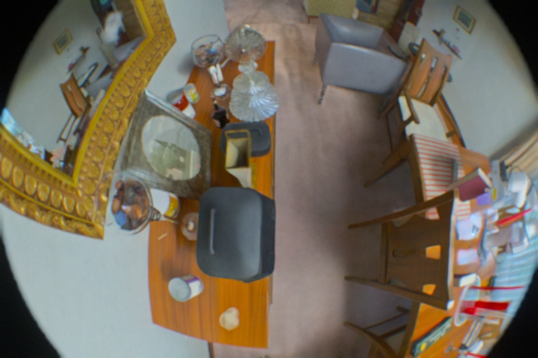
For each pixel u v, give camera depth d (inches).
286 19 96.56
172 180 20.39
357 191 56.03
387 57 40.51
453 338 12.64
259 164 27.61
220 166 27.63
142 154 16.94
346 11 79.09
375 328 39.77
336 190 56.31
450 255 12.51
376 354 23.49
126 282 16.67
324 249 50.51
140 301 18.28
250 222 17.86
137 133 16.44
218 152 28.42
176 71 29.90
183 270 22.45
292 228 52.85
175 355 20.78
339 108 67.02
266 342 18.77
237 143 21.74
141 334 15.10
